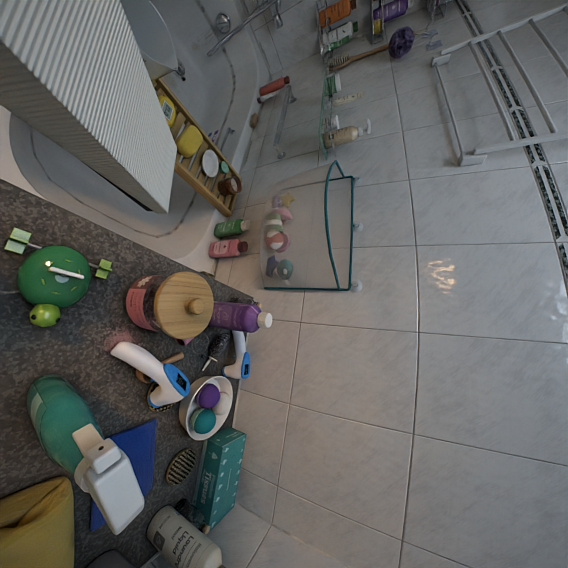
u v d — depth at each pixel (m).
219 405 0.462
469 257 0.442
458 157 0.511
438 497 0.344
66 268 0.207
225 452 0.458
